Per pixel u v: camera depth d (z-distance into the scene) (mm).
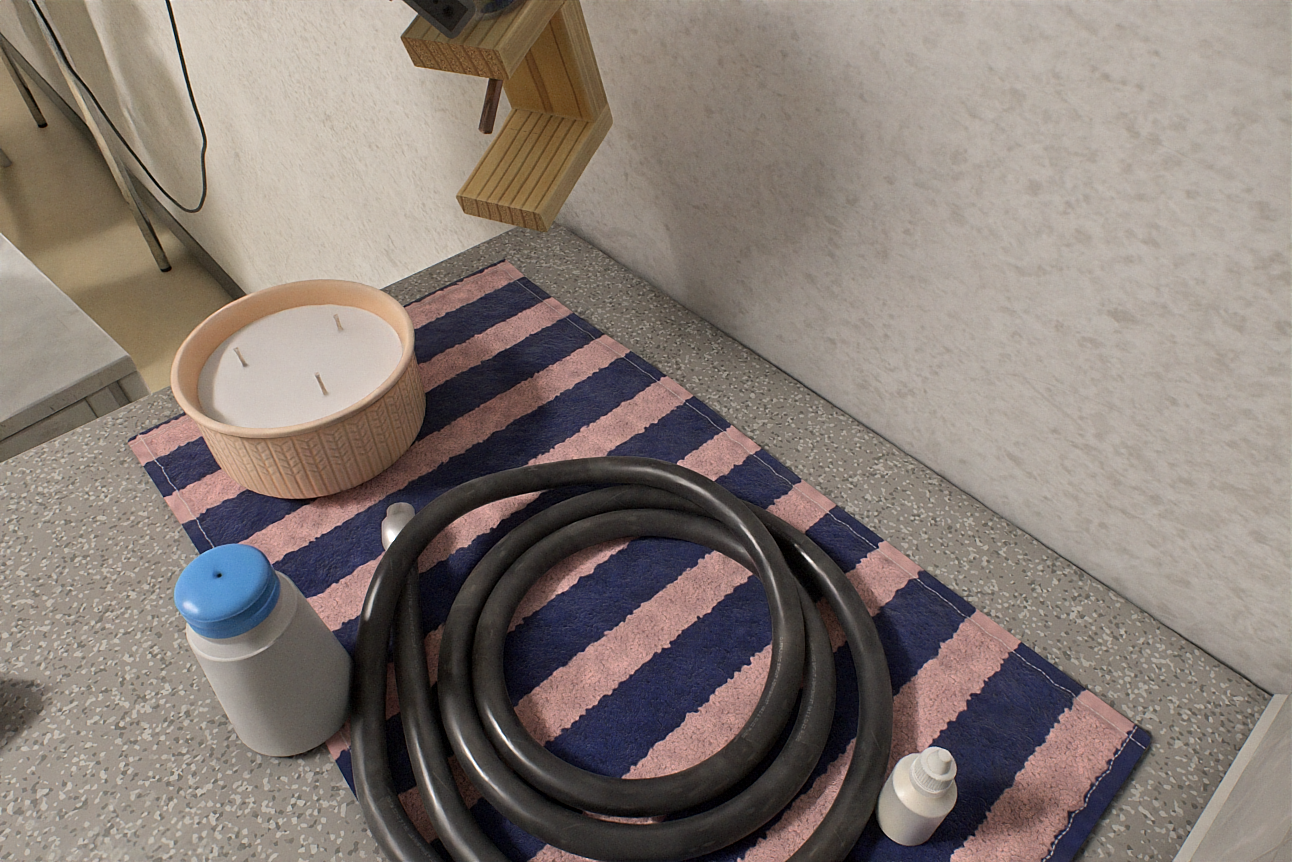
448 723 396
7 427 575
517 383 581
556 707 417
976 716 415
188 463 529
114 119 2190
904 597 462
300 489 487
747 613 455
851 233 501
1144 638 449
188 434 546
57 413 599
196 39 1301
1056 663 439
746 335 626
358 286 539
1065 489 475
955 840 374
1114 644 447
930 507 511
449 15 413
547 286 666
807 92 475
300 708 380
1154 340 394
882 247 489
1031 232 414
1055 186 393
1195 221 355
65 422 606
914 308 493
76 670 434
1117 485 448
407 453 535
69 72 1822
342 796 391
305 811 386
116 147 2387
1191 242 360
